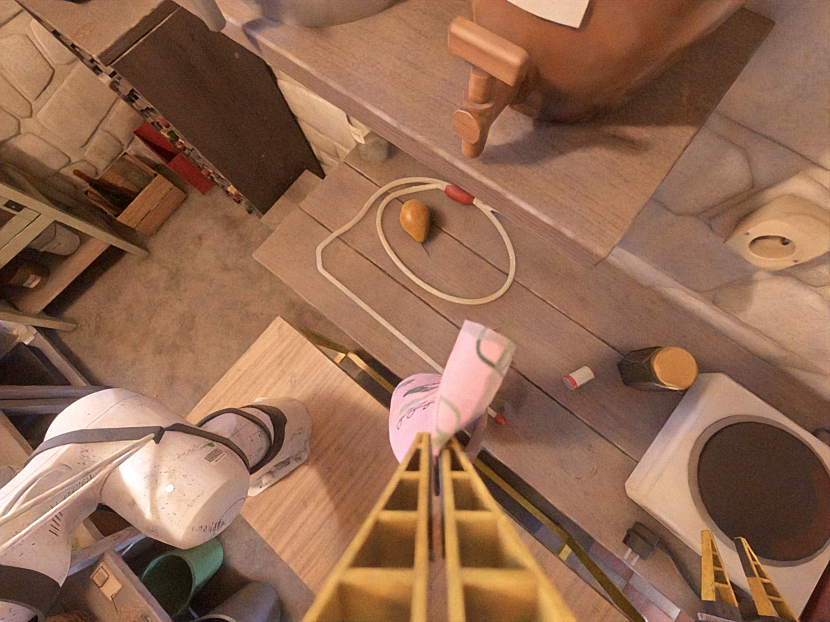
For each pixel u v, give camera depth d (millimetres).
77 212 1545
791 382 551
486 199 252
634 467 533
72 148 1459
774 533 440
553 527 1149
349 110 279
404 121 251
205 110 844
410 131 249
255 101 935
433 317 612
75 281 1639
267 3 271
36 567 269
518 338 594
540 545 640
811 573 436
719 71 246
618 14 152
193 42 738
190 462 361
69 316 1594
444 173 261
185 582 1244
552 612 52
